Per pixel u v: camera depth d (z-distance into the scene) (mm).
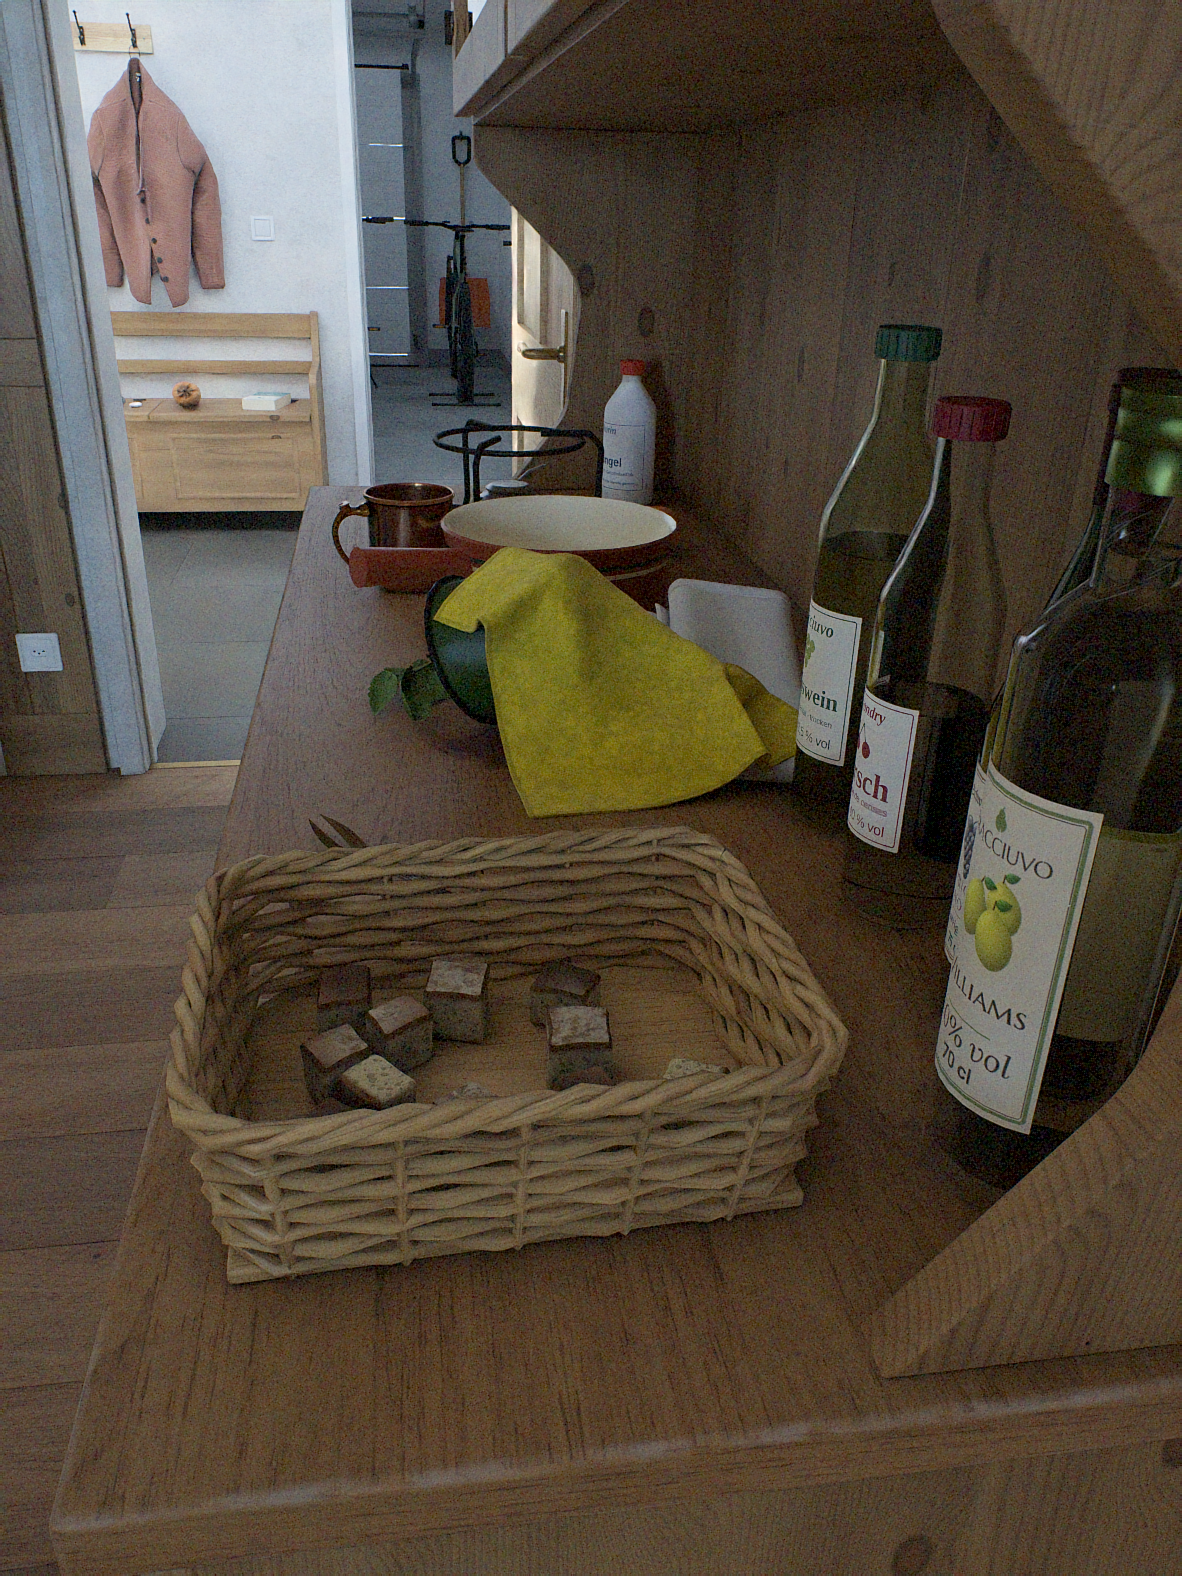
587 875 583
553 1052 506
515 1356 410
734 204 1352
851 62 733
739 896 539
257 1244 427
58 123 2303
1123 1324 410
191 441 4687
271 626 3823
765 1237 460
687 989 590
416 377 9204
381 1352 410
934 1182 488
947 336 850
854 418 1028
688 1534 425
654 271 1545
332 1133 395
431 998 538
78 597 2648
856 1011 591
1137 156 248
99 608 2649
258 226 4767
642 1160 435
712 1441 384
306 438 4746
